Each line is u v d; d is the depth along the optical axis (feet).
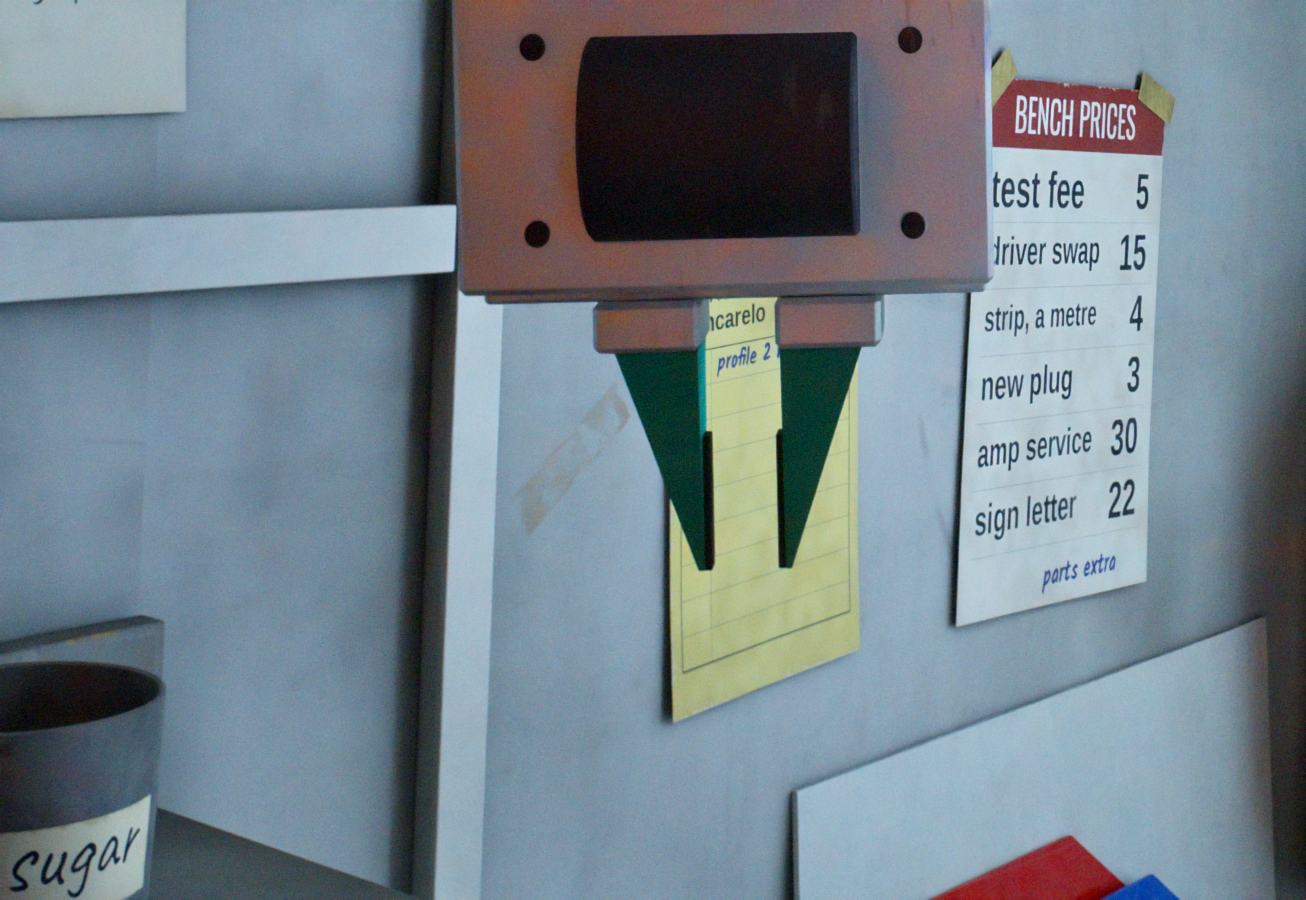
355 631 3.251
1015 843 4.577
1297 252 5.604
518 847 3.515
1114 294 4.894
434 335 3.354
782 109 1.773
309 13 3.168
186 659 3.022
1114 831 4.877
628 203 1.777
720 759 3.894
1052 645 4.733
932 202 1.845
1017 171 4.585
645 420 1.912
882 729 4.264
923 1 1.837
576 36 1.823
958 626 4.458
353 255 3.169
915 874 4.306
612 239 1.818
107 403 2.920
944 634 4.421
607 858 3.674
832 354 1.913
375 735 3.283
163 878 2.713
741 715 3.936
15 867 2.291
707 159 1.768
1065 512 4.745
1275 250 5.510
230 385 3.072
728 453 3.884
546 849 3.563
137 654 2.889
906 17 1.837
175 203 2.997
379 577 3.285
